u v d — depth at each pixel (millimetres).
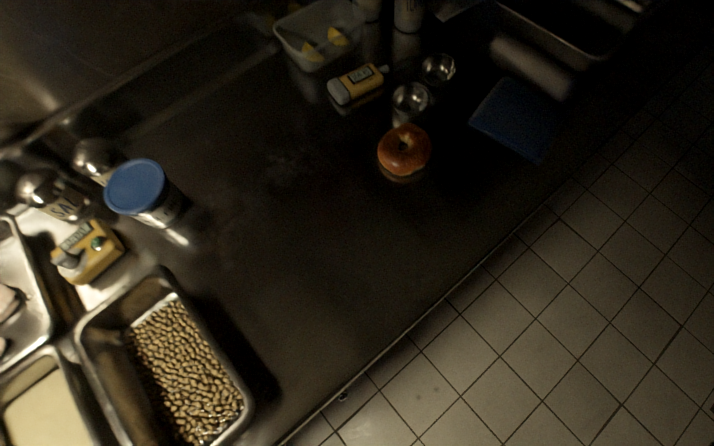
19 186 524
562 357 1298
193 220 571
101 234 525
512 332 1341
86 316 449
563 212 1531
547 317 1358
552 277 1419
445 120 634
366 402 1264
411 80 674
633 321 1339
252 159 614
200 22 602
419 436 1215
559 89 657
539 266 1439
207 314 511
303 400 462
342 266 534
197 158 619
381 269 530
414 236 549
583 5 749
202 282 530
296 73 691
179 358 486
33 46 464
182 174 607
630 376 1262
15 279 539
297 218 567
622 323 1338
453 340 1337
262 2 632
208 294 522
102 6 487
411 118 638
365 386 1284
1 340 491
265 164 609
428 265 530
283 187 590
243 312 511
